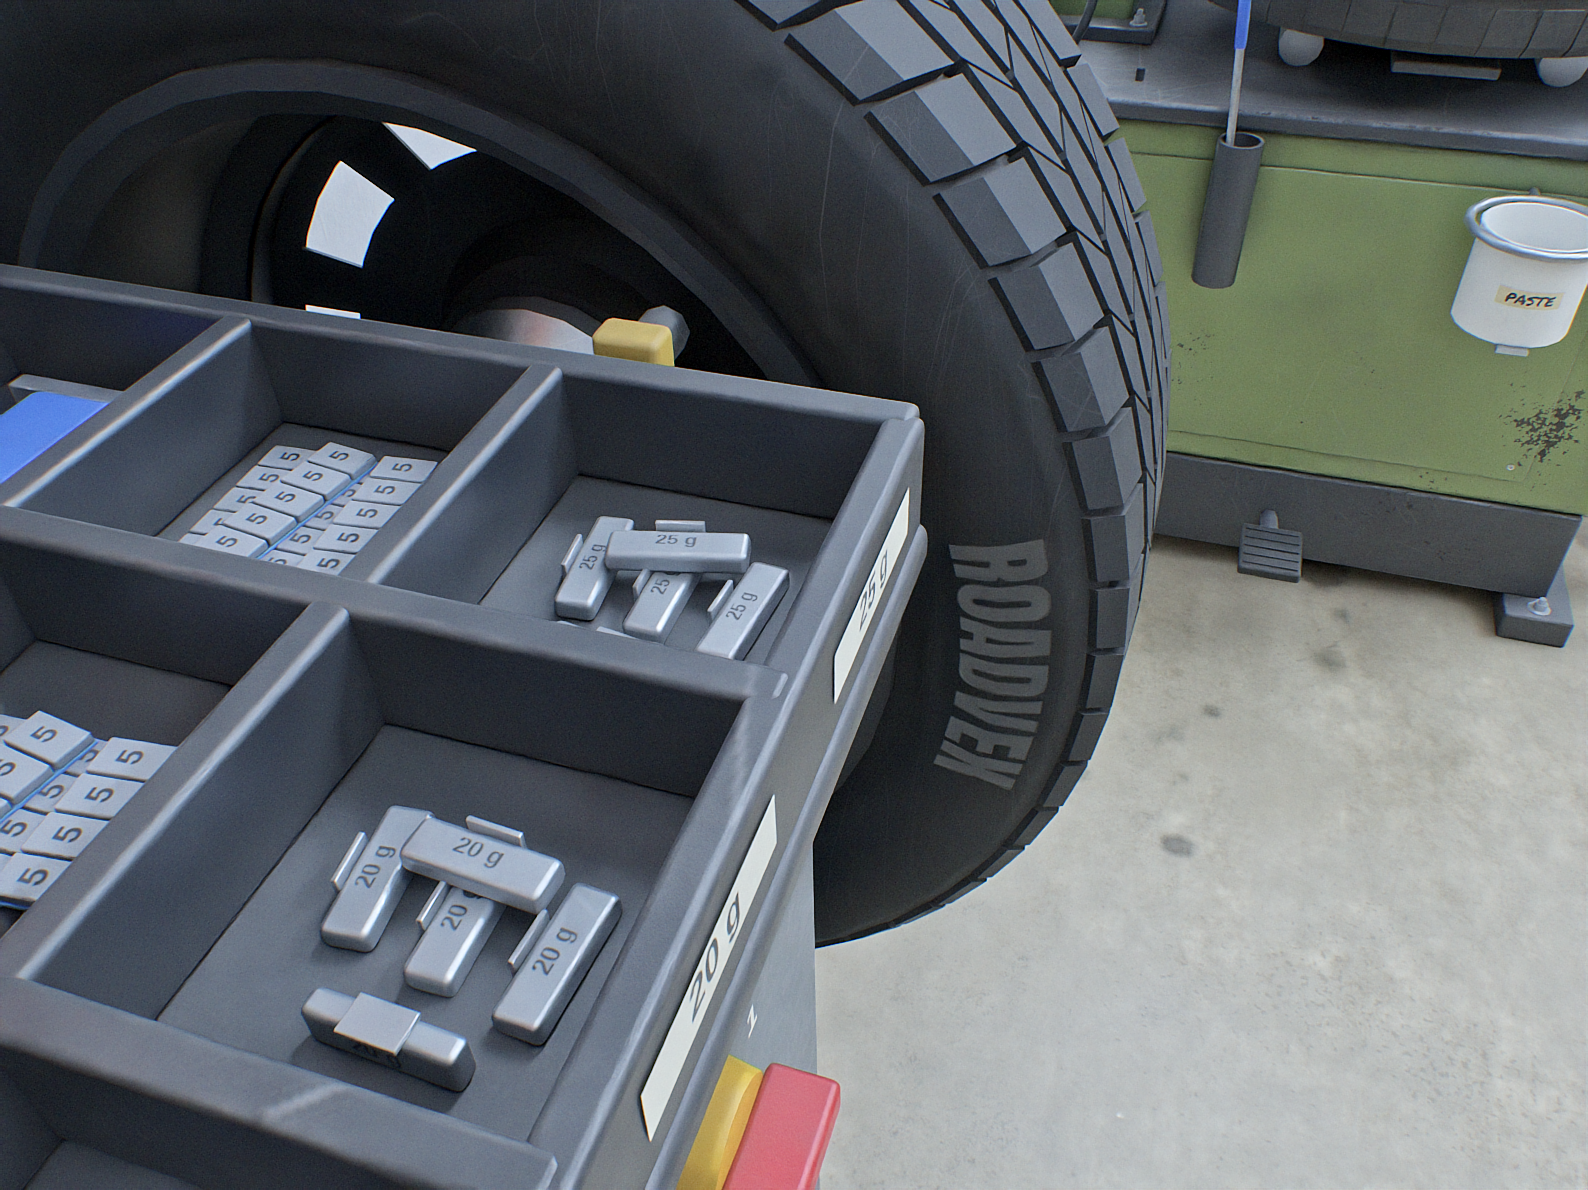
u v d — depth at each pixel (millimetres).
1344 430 1574
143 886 254
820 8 406
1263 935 1319
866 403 365
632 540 362
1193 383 1597
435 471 346
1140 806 1451
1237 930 1324
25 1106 235
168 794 261
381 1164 202
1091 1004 1263
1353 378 1529
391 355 402
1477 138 1317
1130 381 497
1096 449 466
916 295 436
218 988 272
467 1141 204
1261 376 1564
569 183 458
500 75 440
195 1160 227
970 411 457
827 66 403
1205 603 1710
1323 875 1374
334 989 271
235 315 414
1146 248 554
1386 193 1388
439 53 443
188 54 483
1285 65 1471
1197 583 1741
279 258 697
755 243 444
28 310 441
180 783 263
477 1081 254
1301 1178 1130
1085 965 1297
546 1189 198
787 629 295
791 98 409
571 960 267
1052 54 514
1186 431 1642
